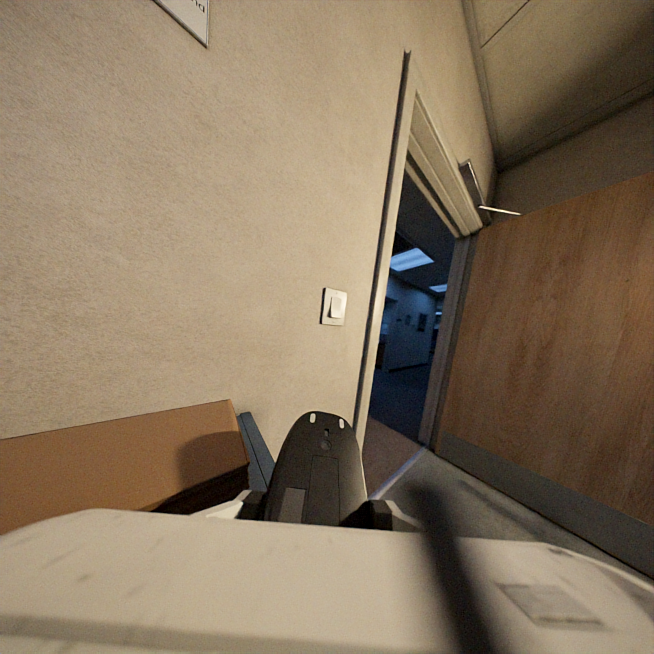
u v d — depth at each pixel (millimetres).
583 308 714
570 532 726
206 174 228
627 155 733
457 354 1067
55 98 156
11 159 148
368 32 344
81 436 135
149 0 179
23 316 163
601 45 589
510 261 890
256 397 320
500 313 916
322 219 347
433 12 455
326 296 377
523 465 837
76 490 94
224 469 114
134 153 188
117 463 113
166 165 204
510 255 891
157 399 233
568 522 730
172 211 214
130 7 172
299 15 265
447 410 1103
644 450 609
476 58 631
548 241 793
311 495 92
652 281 605
